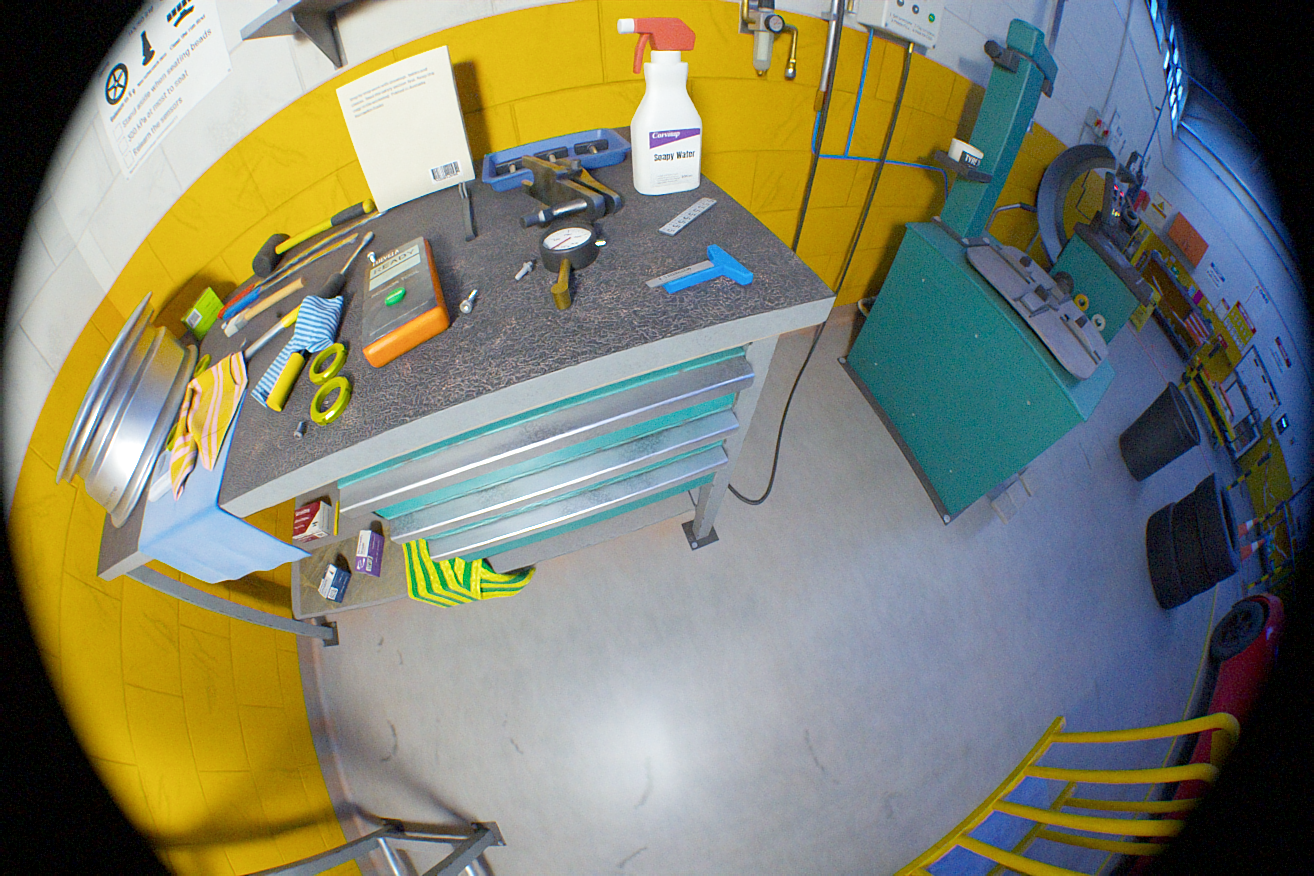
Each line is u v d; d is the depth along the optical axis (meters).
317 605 0.755
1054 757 0.468
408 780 0.636
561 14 0.419
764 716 0.807
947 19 0.452
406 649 0.881
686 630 0.953
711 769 0.730
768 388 1.389
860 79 0.660
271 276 0.441
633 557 1.070
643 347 0.299
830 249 1.204
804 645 0.910
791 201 0.984
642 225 0.396
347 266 0.388
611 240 0.379
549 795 0.677
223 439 0.250
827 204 1.027
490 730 0.775
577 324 0.308
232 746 0.265
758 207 0.973
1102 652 0.629
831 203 1.027
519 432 0.361
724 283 0.334
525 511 0.529
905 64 0.613
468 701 0.817
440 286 0.330
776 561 1.050
